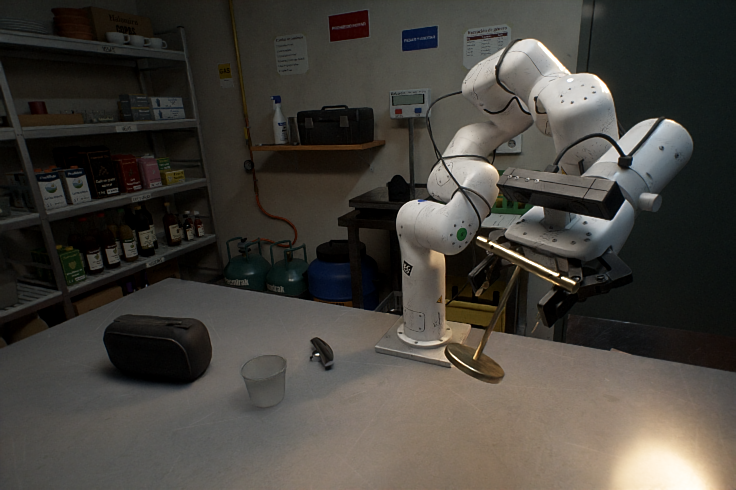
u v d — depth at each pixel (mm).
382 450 695
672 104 1808
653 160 489
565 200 428
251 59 2560
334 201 2603
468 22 2014
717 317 1963
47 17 2366
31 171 1949
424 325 947
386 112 2304
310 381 882
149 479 668
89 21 2188
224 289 1376
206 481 657
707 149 1803
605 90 546
